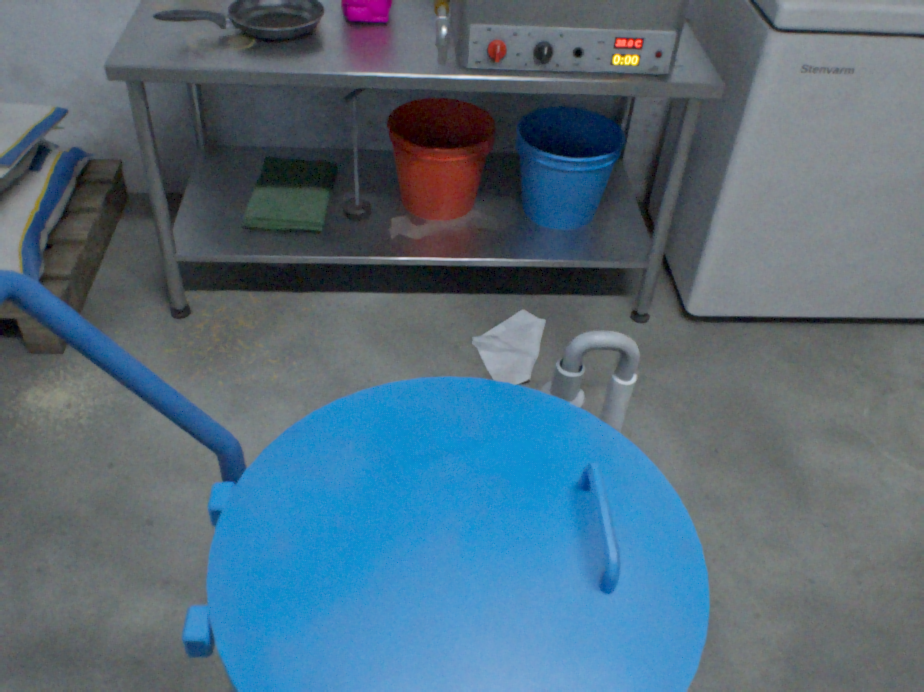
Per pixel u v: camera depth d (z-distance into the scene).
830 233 2.117
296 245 2.152
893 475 1.960
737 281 2.202
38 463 1.848
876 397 2.145
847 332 2.325
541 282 2.409
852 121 1.917
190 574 1.673
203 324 2.202
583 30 1.763
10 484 1.804
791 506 1.878
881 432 2.058
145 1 1.980
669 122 2.433
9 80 2.371
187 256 2.101
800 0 1.743
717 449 1.988
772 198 2.041
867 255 2.168
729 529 1.824
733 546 1.793
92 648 1.551
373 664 0.625
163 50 1.799
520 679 0.623
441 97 2.469
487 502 0.733
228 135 2.513
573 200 2.193
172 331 2.177
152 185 1.958
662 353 2.220
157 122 2.475
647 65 1.819
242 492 0.747
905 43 1.803
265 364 2.109
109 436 1.914
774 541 1.808
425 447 0.777
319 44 1.863
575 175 2.131
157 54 1.784
